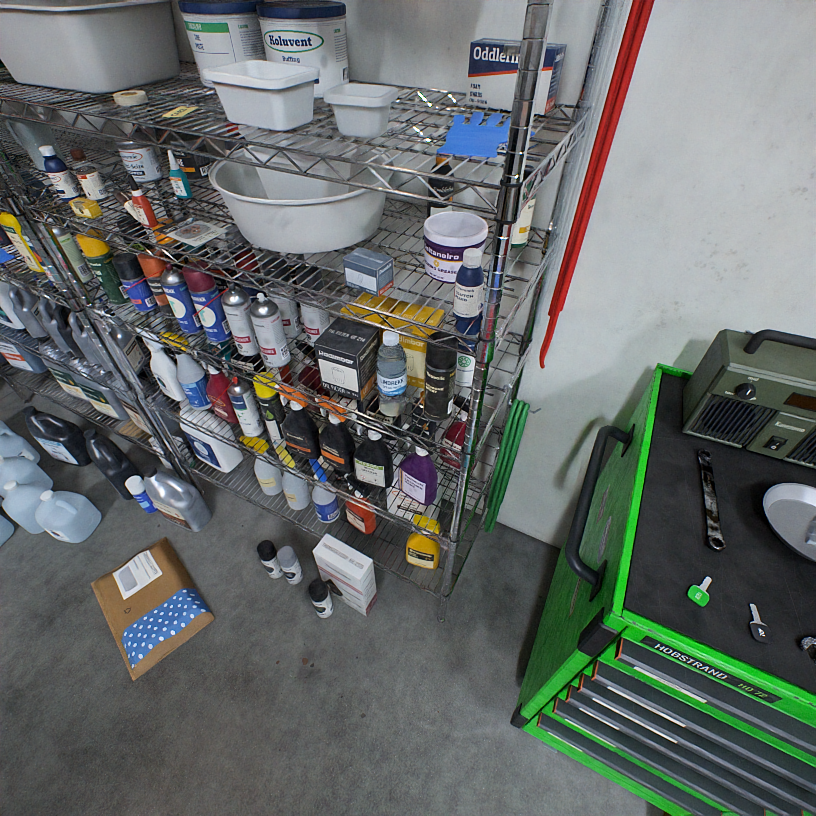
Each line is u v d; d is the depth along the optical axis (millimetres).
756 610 637
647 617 634
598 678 746
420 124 755
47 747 1378
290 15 760
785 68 701
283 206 814
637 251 970
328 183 886
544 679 988
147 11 880
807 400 727
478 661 1546
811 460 798
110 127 1458
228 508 1966
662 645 637
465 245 771
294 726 1416
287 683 1499
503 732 1406
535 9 427
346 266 793
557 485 1581
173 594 1649
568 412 1346
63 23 783
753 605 642
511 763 1353
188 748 1377
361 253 799
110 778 1327
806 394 721
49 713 1439
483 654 1562
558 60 737
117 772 1336
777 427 779
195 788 1311
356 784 1318
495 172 999
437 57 908
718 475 804
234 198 839
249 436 1440
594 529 1057
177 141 1118
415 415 1333
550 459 1513
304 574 1760
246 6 831
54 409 2385
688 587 663
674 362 1093
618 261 1001
